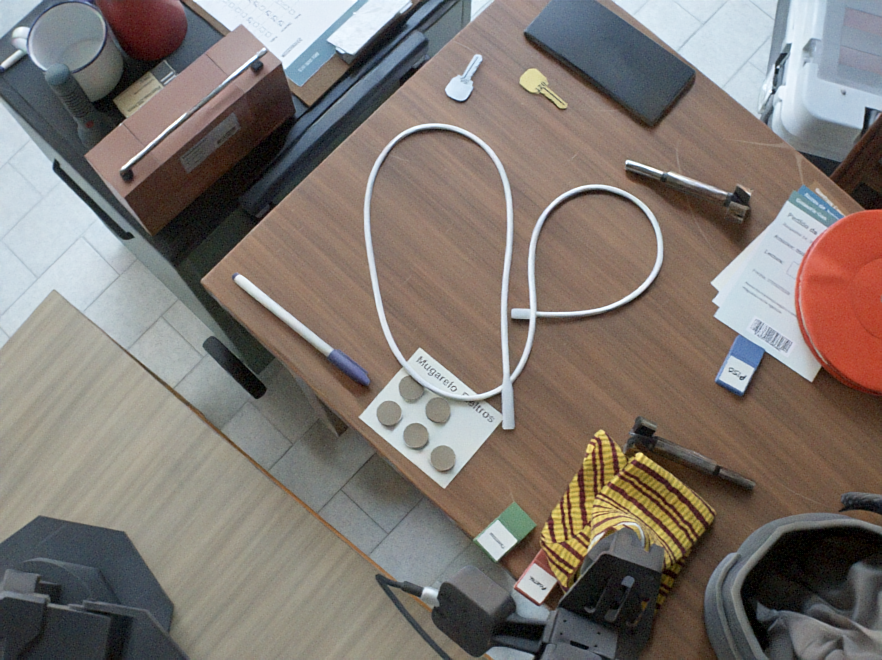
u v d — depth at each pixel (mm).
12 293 1754
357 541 1662
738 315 974
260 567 1015
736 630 828
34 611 593
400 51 1172
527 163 1010
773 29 1878
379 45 1185
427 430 948
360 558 1018
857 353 938
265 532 1023
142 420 1048
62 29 1145
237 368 1603
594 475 926
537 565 914
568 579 865
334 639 1000
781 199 1003
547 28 1034
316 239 991
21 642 587
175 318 1745
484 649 722
